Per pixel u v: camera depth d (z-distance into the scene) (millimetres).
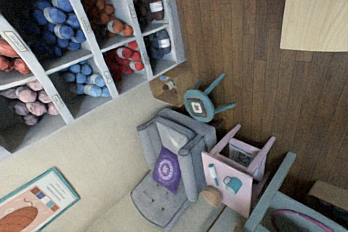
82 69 1306
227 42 1342
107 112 1692
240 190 1345
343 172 1267
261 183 1637
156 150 2022
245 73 1373
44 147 1405
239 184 1261
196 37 1505
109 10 1299
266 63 1229
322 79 1058
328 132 1187
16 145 1041
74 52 1230
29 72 966
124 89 1384
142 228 1815
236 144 1599
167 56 1716
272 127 1457
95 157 1735
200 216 1812
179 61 1641
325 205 1429
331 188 1340
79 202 1747
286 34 364
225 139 1549
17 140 1080
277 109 1348
